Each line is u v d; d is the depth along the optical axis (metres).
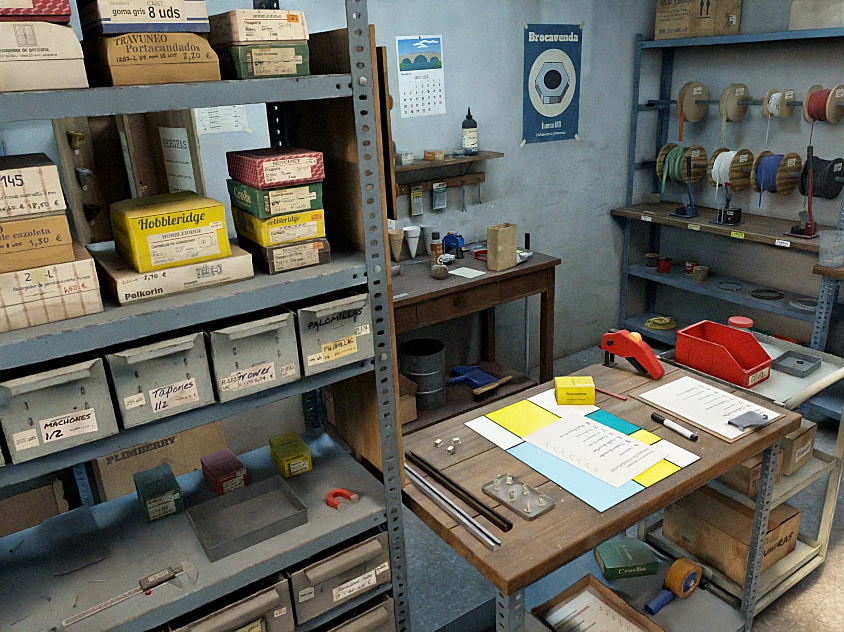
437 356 3.269
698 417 1.721
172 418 1.091
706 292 3.903
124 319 1.008
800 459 2.176
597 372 2.011
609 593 2.045
